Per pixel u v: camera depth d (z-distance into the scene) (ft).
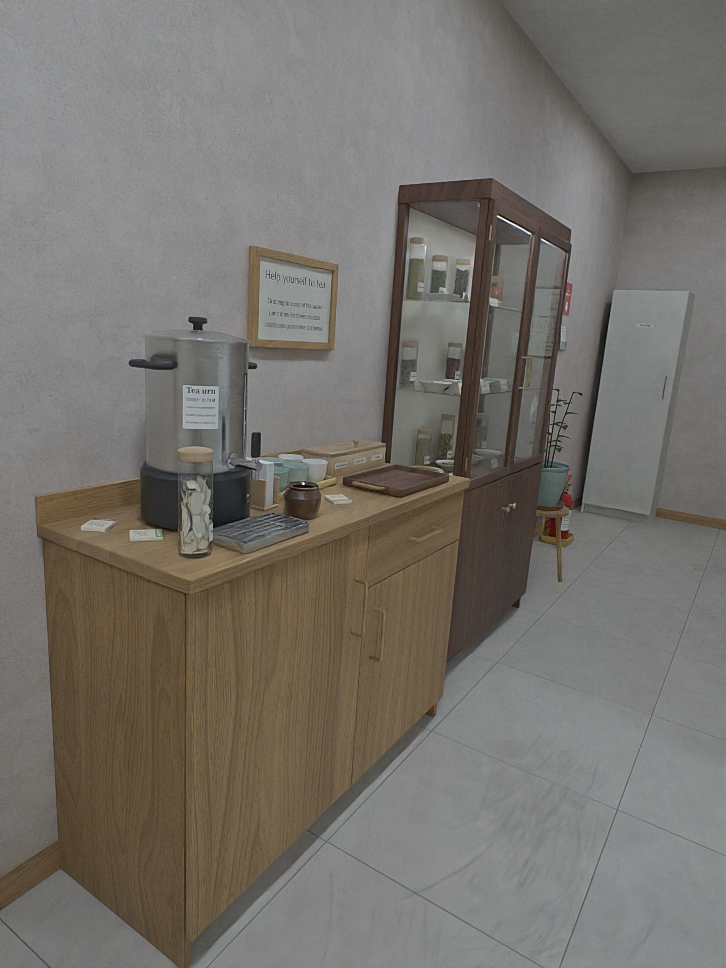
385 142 6.868
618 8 8.478
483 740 6.900
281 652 4.389
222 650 3.864
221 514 4.297
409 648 6.188
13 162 3.748
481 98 8.543
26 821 4.623
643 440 15.844
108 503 4.665
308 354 6.405
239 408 4.299
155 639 3.812
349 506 5.220
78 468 4.466
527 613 10.283
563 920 4.785
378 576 5.384
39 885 4.779
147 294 4.687
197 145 4.823
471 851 5.377
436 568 6.394
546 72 10.261
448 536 6.506
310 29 5.611
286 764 4.699
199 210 4.947
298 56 5.546
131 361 4.005
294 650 4.519
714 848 5.593
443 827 5.622
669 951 4.593
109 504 4.674
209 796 4.010
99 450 4.582
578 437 16.305
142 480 4.327
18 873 4.618
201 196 4.940
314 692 4.849
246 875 4.517
